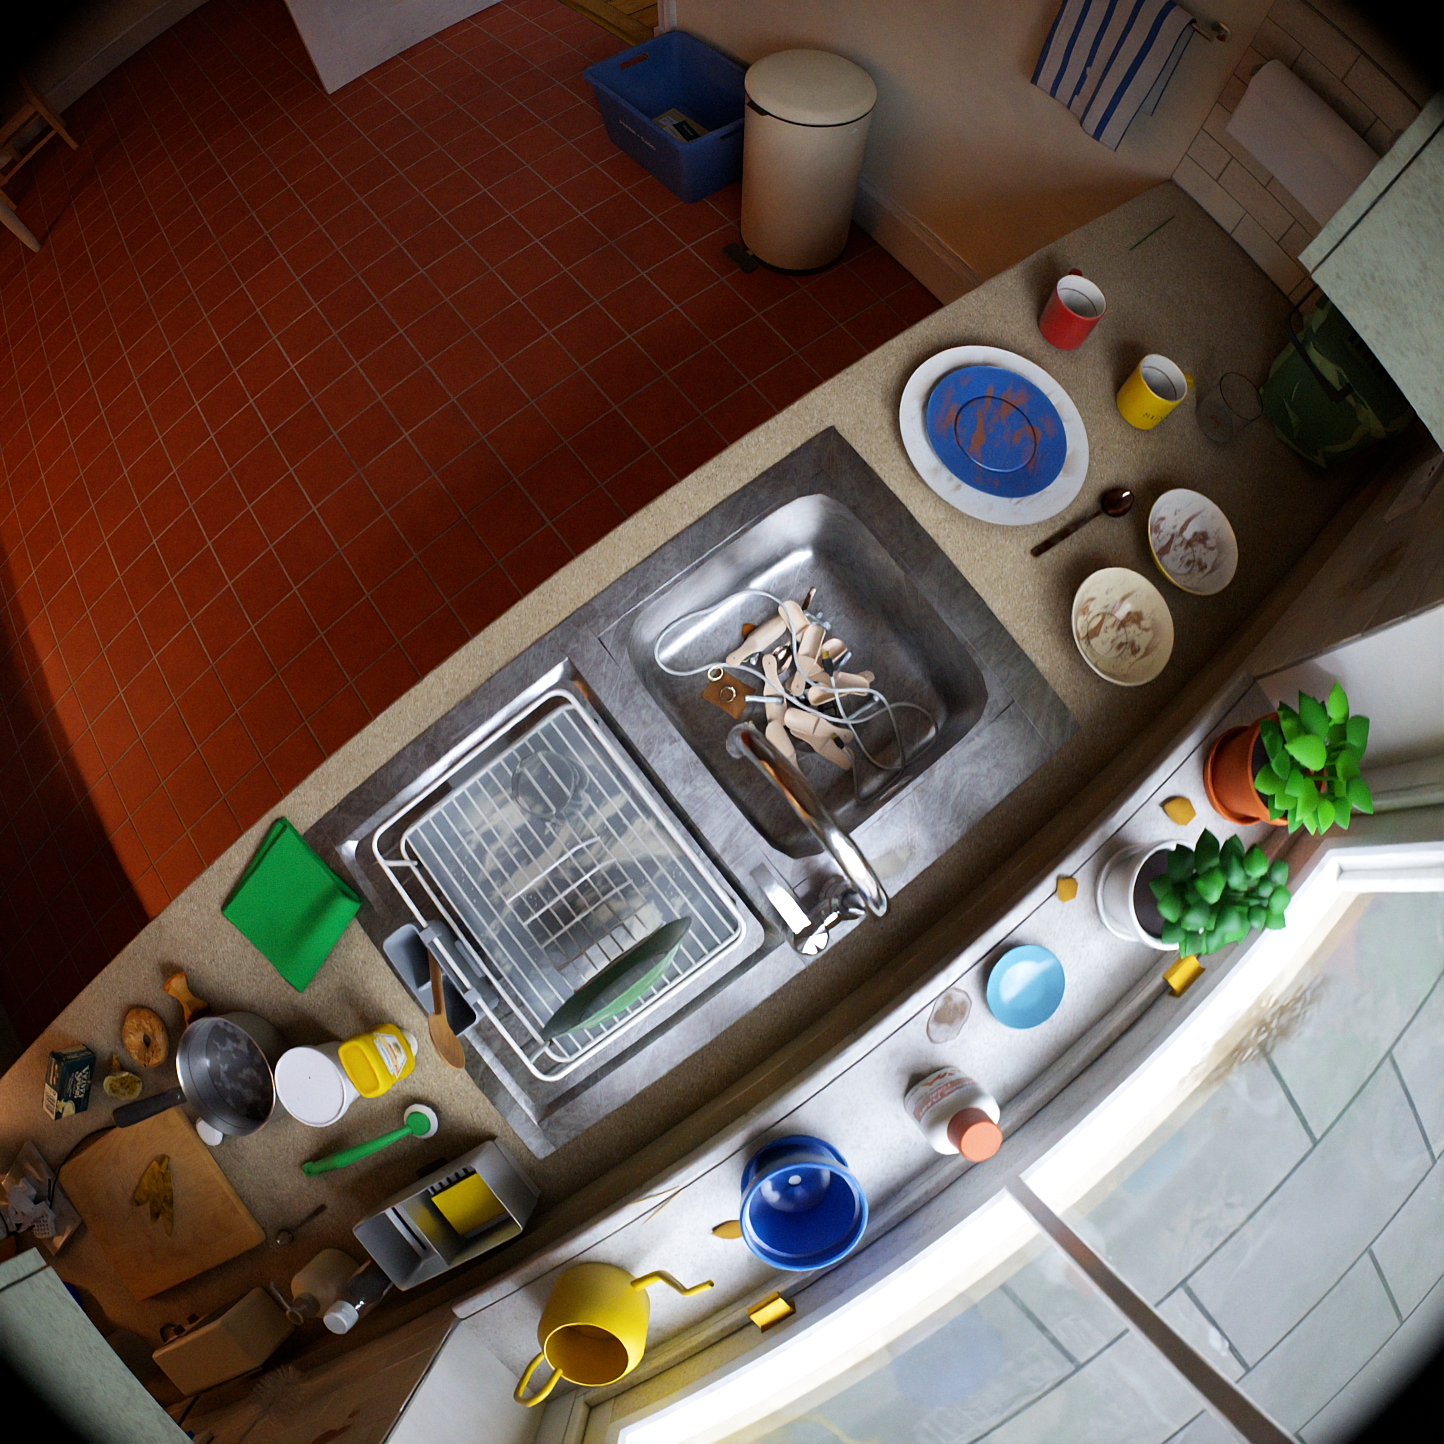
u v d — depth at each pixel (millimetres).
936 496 1097
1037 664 1064
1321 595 918
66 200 2305
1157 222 1184
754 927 1020
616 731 1051
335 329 2141
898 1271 713
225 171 2275
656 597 1072
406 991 1002
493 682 1057
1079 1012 853
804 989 1005
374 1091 844
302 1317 778
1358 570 851
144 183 2288
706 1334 765
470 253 2174
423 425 2088
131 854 1918
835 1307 710
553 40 2337
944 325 1138
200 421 2104
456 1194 914
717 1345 755
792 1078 931
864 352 2117
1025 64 1269
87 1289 904
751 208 1959
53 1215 904
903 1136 835
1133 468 1107
